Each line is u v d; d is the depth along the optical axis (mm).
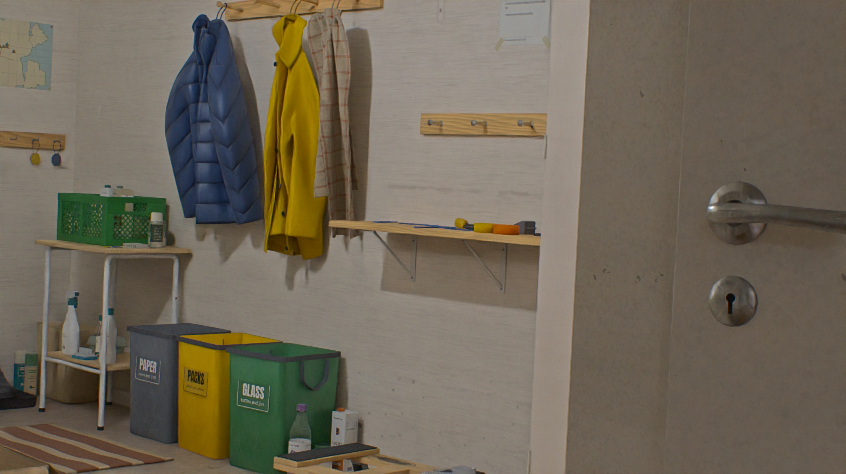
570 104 3338
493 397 4337
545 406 3391
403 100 4648
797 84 1069
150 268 5776
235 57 5346
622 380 1275
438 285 4520
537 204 4207
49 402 5887
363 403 4788
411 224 4462
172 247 5562
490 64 4354
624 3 1276
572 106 3334
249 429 4732
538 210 4204
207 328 5398
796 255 1070
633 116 1267
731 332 1103
